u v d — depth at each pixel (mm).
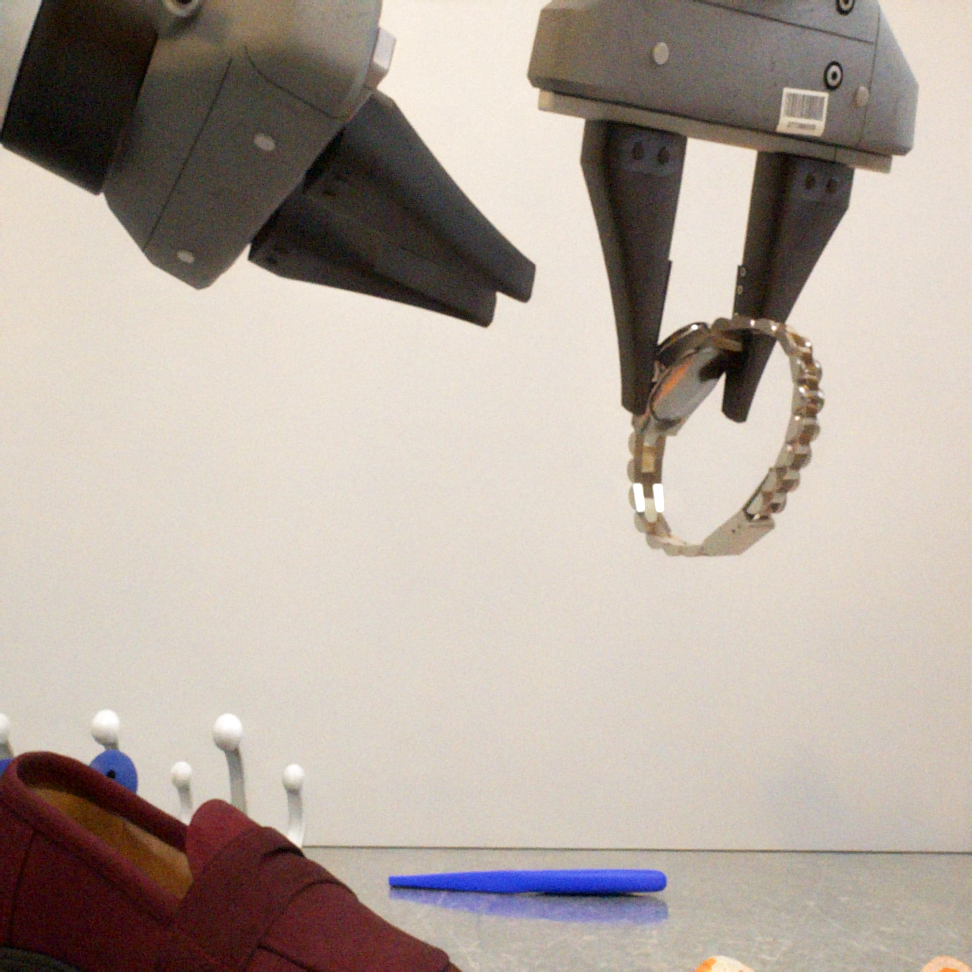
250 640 924
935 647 864
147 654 931
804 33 376
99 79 295
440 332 951
